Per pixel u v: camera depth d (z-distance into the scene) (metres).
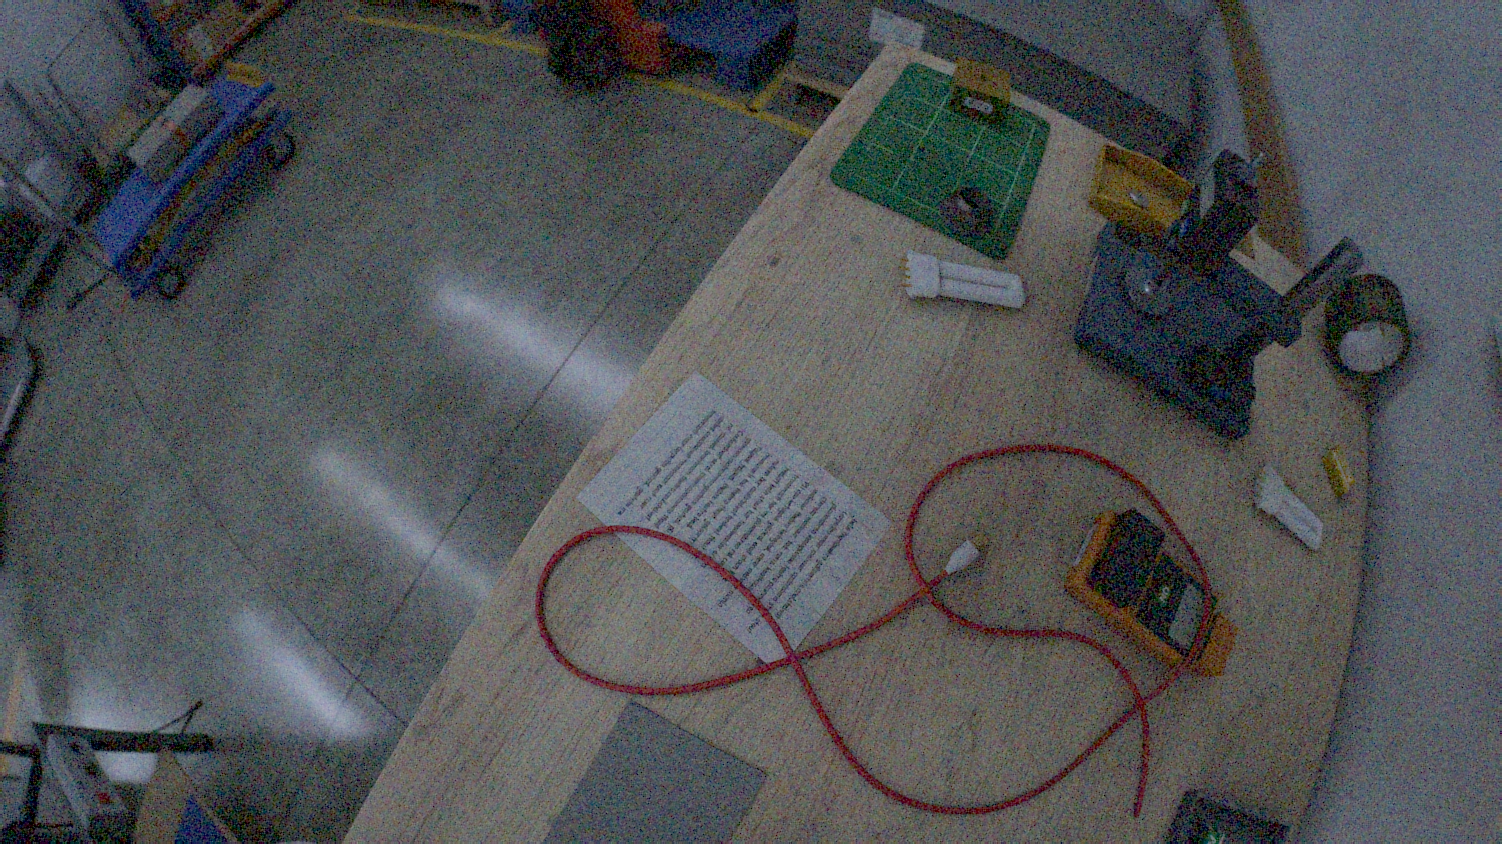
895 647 0.367
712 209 1.588
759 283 0.476
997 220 0.501
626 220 1.577
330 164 1.748
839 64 1.589
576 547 0.395
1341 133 0.571
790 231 0.496
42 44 1.169
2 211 1.318
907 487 0.409
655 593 0.383
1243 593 0.365
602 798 0.327
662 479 0.413
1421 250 0.363
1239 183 0.295
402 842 0.307
